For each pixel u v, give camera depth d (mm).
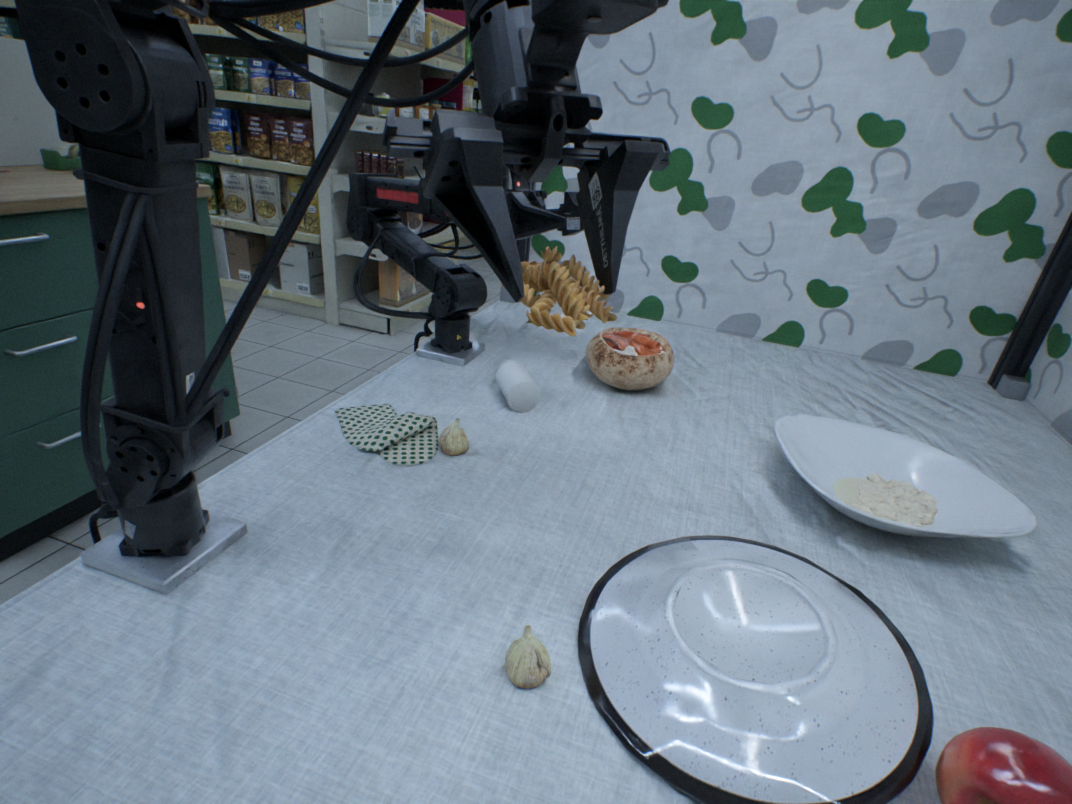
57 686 403
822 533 660
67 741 370
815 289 1225
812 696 402
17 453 1478
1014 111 1012
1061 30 953
